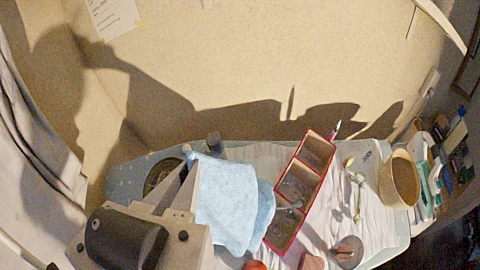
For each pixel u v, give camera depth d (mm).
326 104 497
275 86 469
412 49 252
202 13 319
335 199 370
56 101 255
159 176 374
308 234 336
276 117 571
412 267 545
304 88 461
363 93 433
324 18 296
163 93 517
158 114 605
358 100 460
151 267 52
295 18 311
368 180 375
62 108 286
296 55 384
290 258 312
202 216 234
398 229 267
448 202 183
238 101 528
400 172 320
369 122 532
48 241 106
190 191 132
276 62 408
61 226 164
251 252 332
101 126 497
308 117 555
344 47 337
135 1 274
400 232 260
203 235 78
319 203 373
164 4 294
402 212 289
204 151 496
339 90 445
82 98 382
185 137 716
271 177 430
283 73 432
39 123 136
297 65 406
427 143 274
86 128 411
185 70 445
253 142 496
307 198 376
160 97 532
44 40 150
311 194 367
